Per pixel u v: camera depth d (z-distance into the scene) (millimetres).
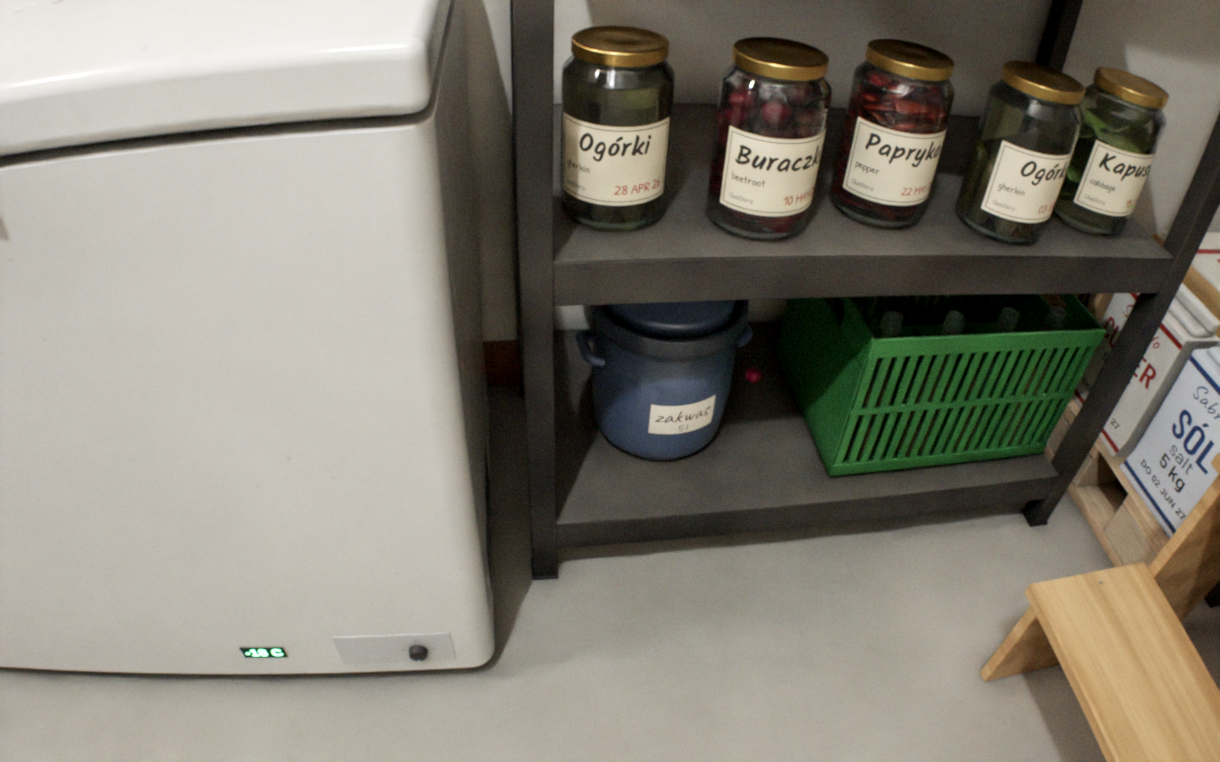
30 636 872
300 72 482
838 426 1132
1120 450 1239
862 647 1103
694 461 1198
